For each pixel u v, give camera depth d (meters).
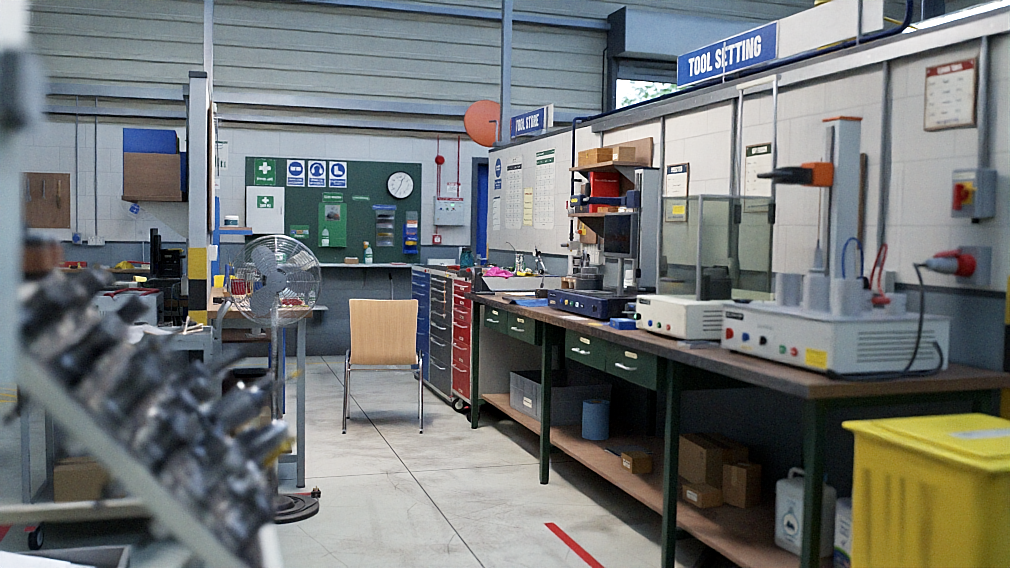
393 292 9.229
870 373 2.620
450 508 4.144
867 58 3.196
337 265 8.729
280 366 6.016
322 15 8.864
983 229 2.747
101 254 8.349
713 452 3.718
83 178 8.260
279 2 8.729
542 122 6.694
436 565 3.429
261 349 8.856
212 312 4.211
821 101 3.507
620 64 9.682
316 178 8.901
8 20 0.881
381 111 9.053
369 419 6.056
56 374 1.257
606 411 4.636
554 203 6.335
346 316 9.096
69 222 8.232
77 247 8.281
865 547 2.253
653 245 4.343
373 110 8.979
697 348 3.128
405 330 5.629
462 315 6.122
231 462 1.357
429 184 9.276
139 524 3.810
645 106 4.971
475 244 9.463
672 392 3.250
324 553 3.529
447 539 3.724
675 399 3.255
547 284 6.051
